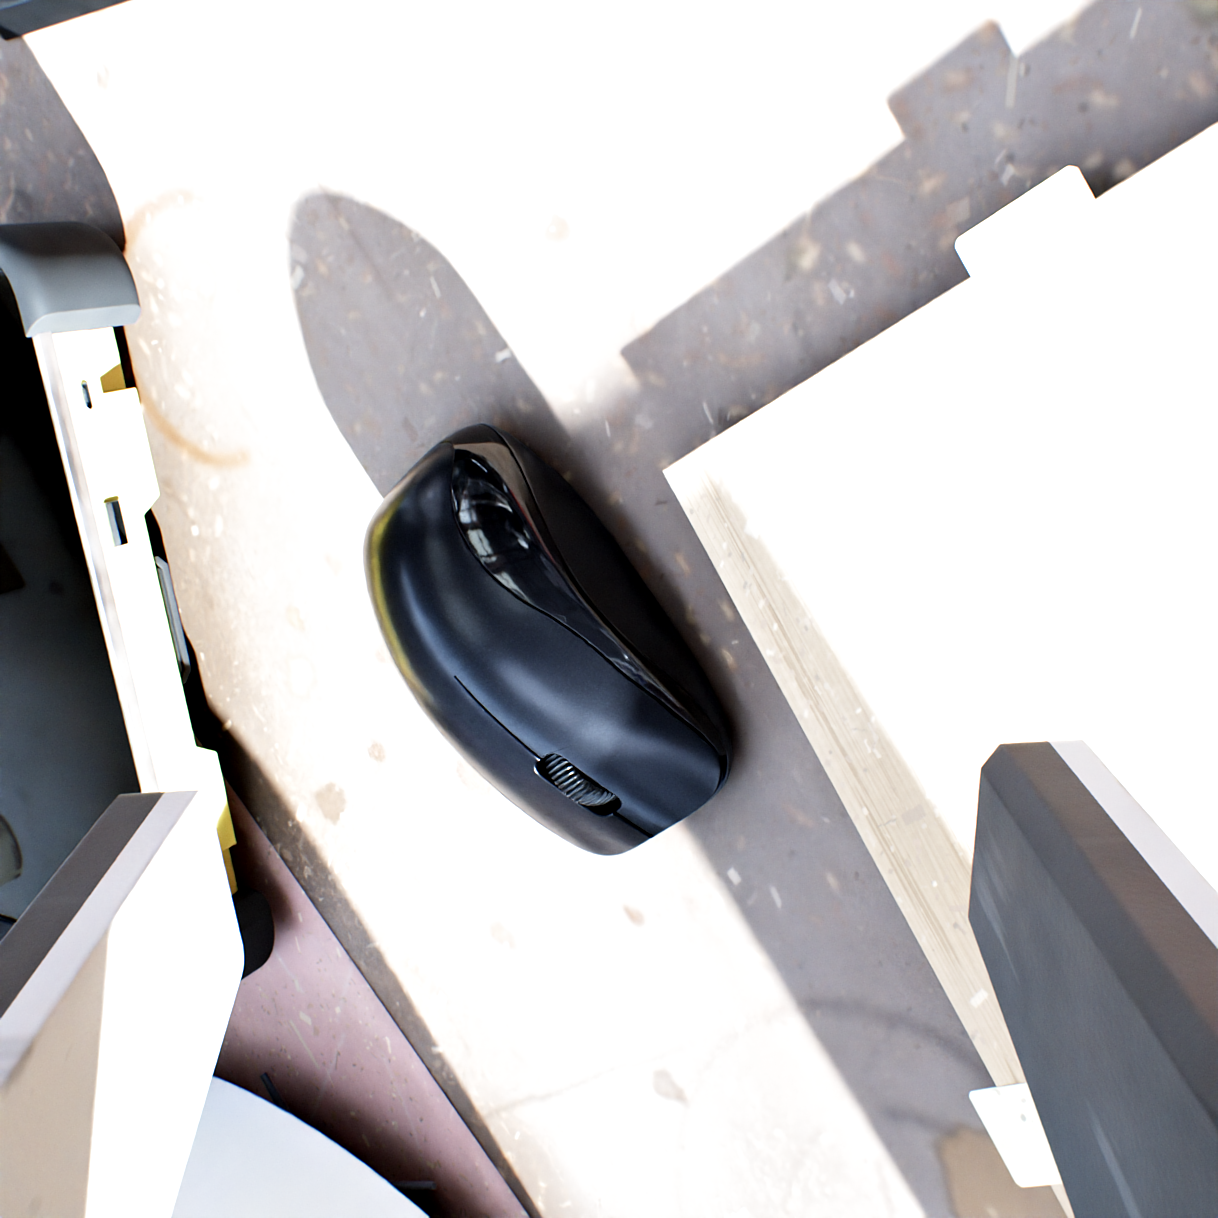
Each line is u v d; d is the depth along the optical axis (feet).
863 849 0.855
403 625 0.858
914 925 0.809
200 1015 0.343
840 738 0.798
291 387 1.032
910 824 0.788
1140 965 0.257
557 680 0.825
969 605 0.723
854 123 0.713
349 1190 1.165
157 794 0.351
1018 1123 0.808
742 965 0.945
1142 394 0.638
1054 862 0.301
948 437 0.701
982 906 0.360
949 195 0.696
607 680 0.824
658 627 0.861
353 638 1.080
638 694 0.828
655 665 0.835
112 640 1.072
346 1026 1.257
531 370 0.891
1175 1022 0.240
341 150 0.928
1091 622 0.687
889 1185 0.929
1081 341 0.646
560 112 0.817
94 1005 0.278
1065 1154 0.300
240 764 1.228
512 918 1.074
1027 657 0.713
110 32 1.026
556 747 0.845
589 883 1.010
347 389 0.996
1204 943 0.258
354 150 0.921
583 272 0.842
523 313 0.880
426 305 0.927
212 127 0.994
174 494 1.160
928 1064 0.878
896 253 0.722
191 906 0.341
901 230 0.717
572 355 0.868
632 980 1.016
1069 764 0.339
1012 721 0.730
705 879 0.940
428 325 0.931
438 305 0.919
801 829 0.879
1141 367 0.635
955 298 0.676
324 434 1.027
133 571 1.091
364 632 1.071
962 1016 0.809
